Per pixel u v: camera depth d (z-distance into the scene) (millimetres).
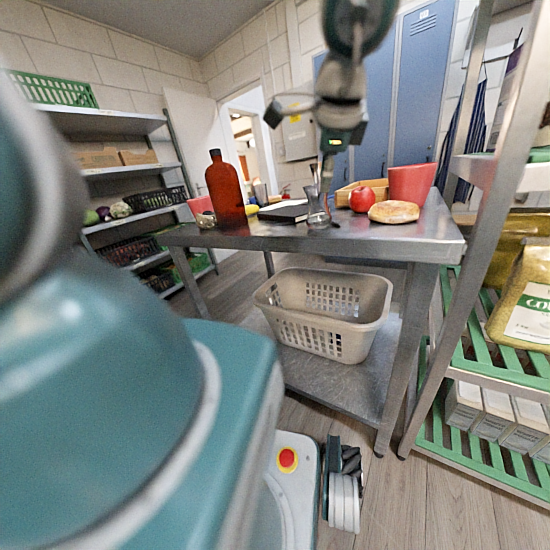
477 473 539
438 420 661
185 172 1973
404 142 1441
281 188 2649
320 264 2315
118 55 1725
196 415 139
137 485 98
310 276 1087
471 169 378
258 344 193
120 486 92
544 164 230
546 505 465
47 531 78
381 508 605
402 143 1450
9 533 71
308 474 377
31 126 61
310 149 2113
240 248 528
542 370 374
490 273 597
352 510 362
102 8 1468
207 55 2274
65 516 79
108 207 1721
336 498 377
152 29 1776
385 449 668
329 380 786
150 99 2007
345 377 785
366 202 480
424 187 442
